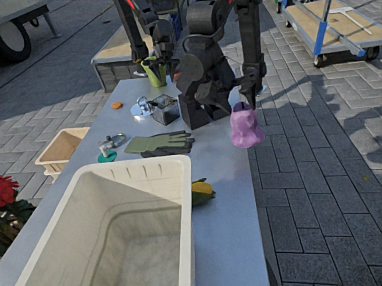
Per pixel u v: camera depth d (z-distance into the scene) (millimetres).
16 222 944
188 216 328
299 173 1309
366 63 2069
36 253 322
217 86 562
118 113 1018
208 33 535
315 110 1696
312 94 1848
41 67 3157
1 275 557
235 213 581
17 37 3353
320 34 1872
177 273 495
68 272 363
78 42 3813
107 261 468
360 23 2182
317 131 1537
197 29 531
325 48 1935
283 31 2928
